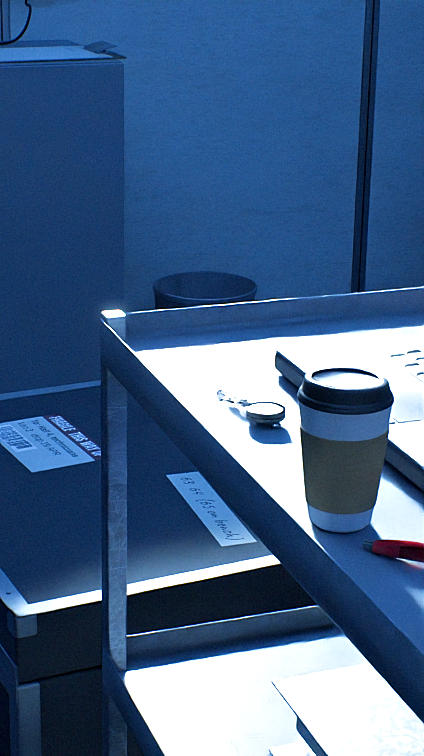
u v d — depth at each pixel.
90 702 1.803
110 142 3.361
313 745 1.359
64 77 3.275
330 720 1.321
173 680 1.523
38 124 3.285
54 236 3.380
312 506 1.041
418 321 1.519
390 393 1.021
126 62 3.784
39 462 2.158
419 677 0.844
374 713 1.333
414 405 1.219
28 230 3.353
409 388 1.258
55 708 1.783
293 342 1.446
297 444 1.197
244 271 4.095
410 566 0.995
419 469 1.103
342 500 1.026
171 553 1.889
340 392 0.998
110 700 1.545
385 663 0.885
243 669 1.546
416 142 4.173
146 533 1.942
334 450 1.011
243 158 3.989
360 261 4.219
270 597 1.876
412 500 1.097
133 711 1.441
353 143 4.099
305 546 0.987
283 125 4.003
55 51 3.441
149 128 3.862
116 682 1.493
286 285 4.158
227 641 1.598
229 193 4.005
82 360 3.502
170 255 3.996
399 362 1.319
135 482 2.098
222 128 3.939
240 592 1.852
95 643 1.780
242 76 3.915
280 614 1.614
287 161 4.041
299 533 0.994
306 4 3.920
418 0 4.039
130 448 2.217
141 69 3.805
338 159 4.097
